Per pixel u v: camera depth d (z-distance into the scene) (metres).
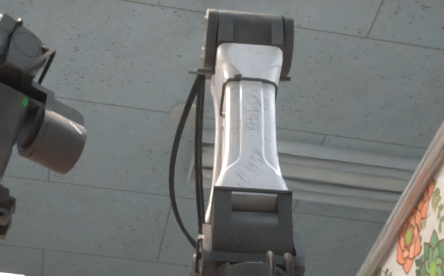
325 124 3.005
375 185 3.175
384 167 3.135
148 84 2.871
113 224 3.468
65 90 2.899
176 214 0.940
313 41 2.717
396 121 2.988
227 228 0.738
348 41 2.715
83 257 3.648
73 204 3.372
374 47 2.732
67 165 0.959
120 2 2.611
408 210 1.398
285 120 2.993
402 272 1.407
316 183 3.208
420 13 2.625
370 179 3.173
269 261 0.585
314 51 2.749
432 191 1.326
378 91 2.879
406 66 2.791
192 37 2.712
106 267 3.703
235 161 0.794
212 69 0.938
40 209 3.399
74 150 0.956
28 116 0.968
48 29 2.697
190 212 3.400
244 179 0.779
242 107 0.838
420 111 2.948
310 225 3.453
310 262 3.651
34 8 2.634
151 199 3.341
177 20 2.661
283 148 3.046
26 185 3.287
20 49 0.955
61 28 2.693
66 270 3.724
